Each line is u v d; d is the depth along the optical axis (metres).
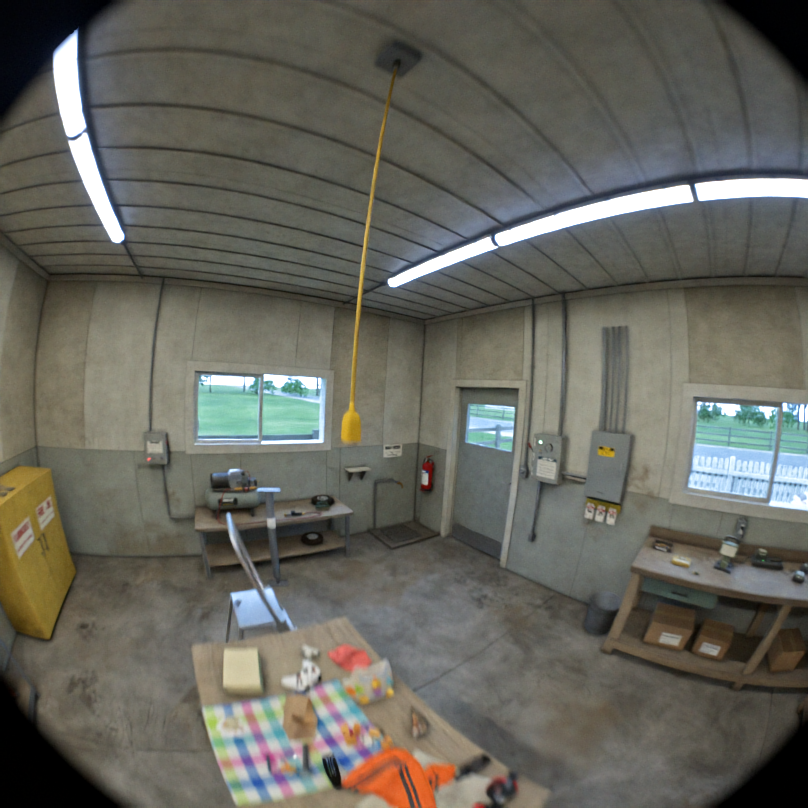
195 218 1.416
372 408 3.951
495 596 2.577
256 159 1.016
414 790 0.347
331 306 3.511
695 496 1.662
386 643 1.899
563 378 2.652
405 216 1.652
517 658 1.704
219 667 0.706
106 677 0.624
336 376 3.619
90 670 0.571
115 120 0.410
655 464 1.982
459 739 0.562
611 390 2.283
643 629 1.547
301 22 0.348
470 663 1.693
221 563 2.369
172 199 1.144
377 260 2.347
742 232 0.894
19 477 0.881
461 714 1.210
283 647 0.930
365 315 3.802
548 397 2.847
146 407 2.290
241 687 0.618
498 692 1.381
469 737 1.016
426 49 0.505
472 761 0.443
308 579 2.666
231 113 0.678
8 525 0.527
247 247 1.968
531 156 1.002
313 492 3.497
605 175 0.991
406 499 4.371
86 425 1.838
